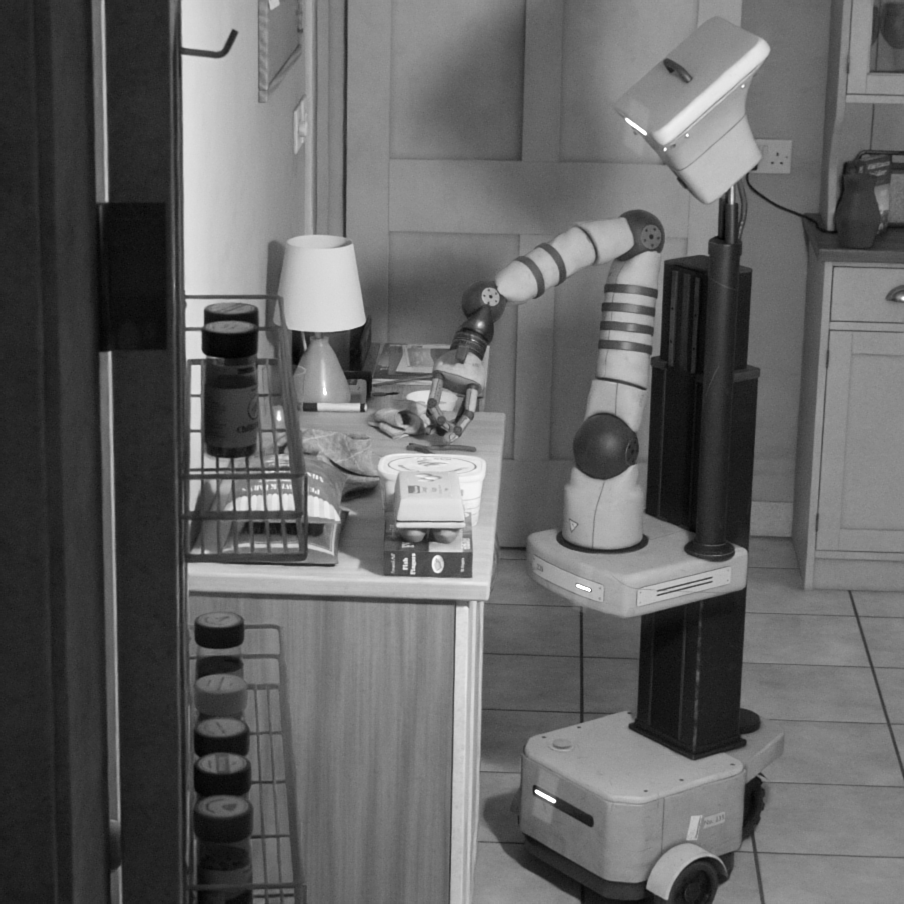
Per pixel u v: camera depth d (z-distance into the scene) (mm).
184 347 2344
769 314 6640
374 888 3888
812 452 6309
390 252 6448
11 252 1399
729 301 4409
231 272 4233
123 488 1587
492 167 6370
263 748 3830
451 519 3738
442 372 4354
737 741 4829
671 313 4624
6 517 1443
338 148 6406
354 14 6265
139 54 1511
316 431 4192
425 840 3861
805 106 6482
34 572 1452
